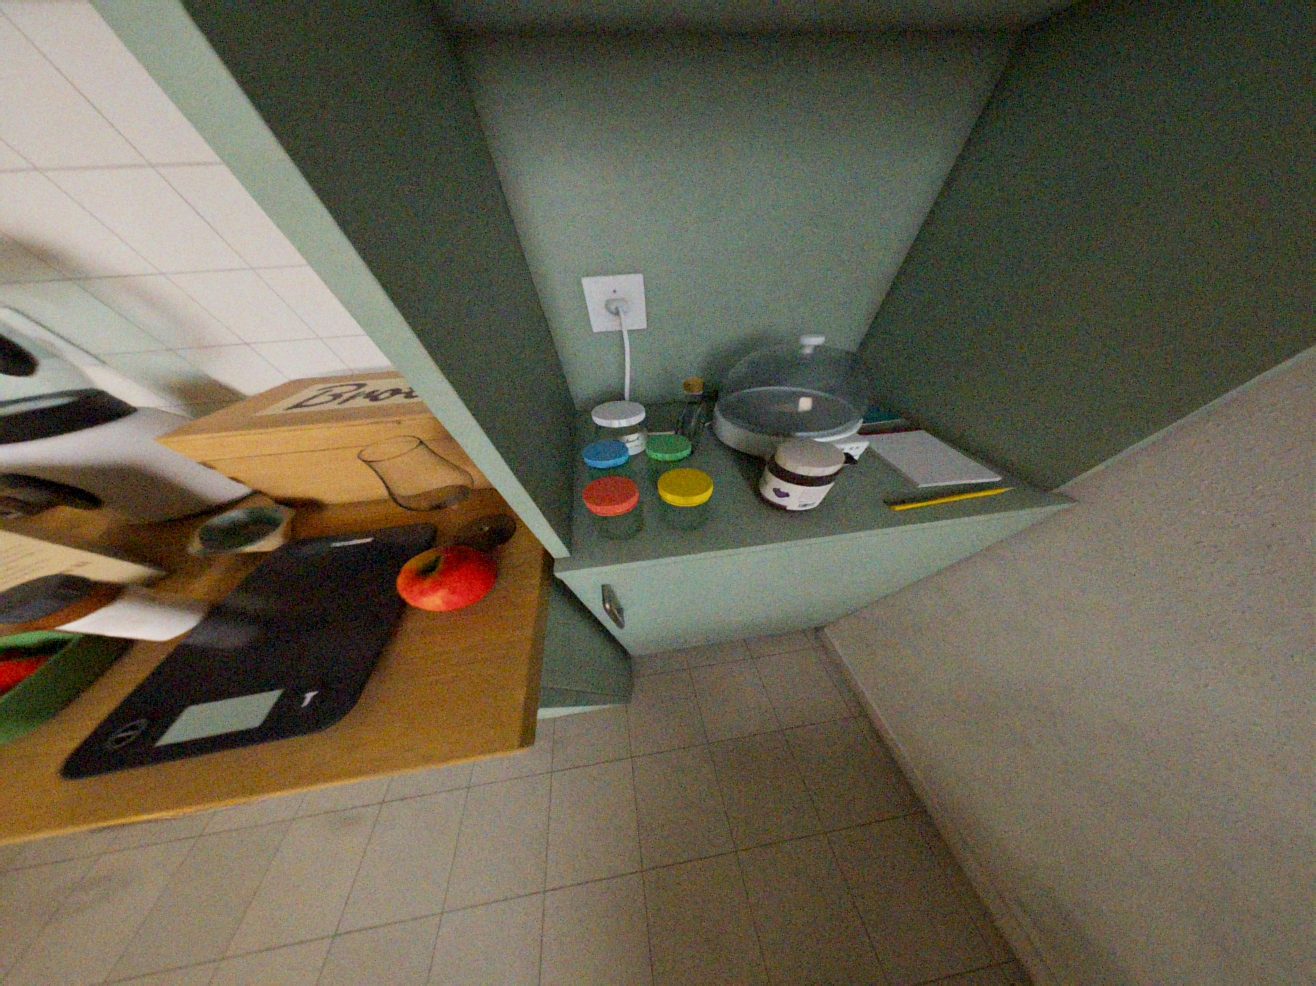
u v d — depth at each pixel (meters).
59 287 0.361
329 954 0.563
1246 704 0.275
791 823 0.662
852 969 0.527
